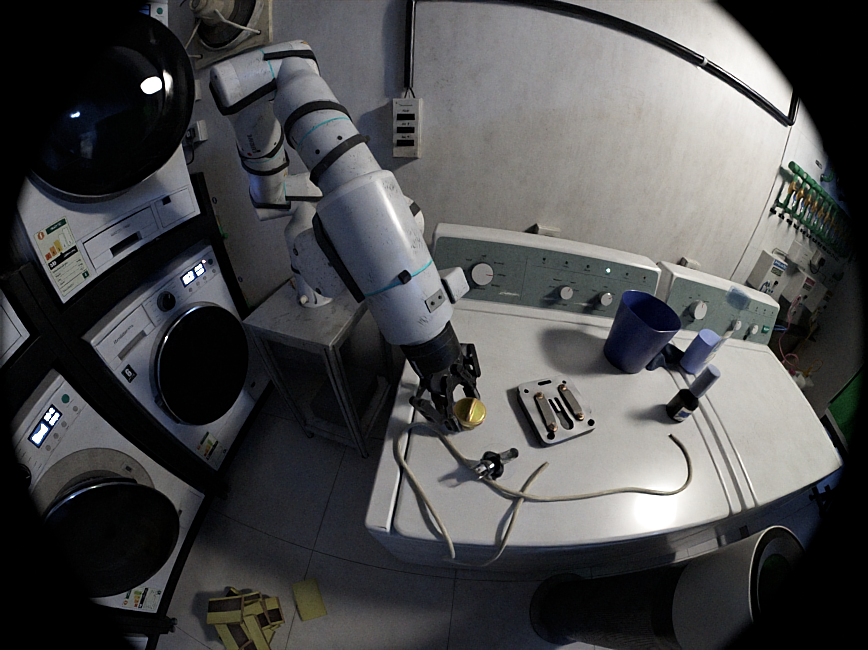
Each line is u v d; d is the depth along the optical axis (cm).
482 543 29.6
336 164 34.8
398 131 73.9
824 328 72.4
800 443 31.7
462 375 39.6
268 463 118.7
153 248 62.0
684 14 31.6
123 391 59.1
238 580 73.8
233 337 102.5
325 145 33.7
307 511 103.6
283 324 80.8
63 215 29.6
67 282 34.7
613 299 65.9
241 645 43.5
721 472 32.6
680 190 72.1
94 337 44.8
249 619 54.3
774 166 50.5
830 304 67.3
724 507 27.5
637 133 64.6
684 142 61.0
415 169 86.1
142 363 62.8
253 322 80.9
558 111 66.6
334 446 130.6
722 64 37.3
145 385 63.9
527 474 36.9
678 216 78.4
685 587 26.5
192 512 78.5
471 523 31.5
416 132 73.7
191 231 76.6
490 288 69.0
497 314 67.1
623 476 35.4
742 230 72.4
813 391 77.1
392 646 64.2
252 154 45.3
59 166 21.7
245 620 53.6
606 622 39.9
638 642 28.4
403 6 50.1
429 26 54.3
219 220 103.1
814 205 45.7
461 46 57.9
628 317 47.2
